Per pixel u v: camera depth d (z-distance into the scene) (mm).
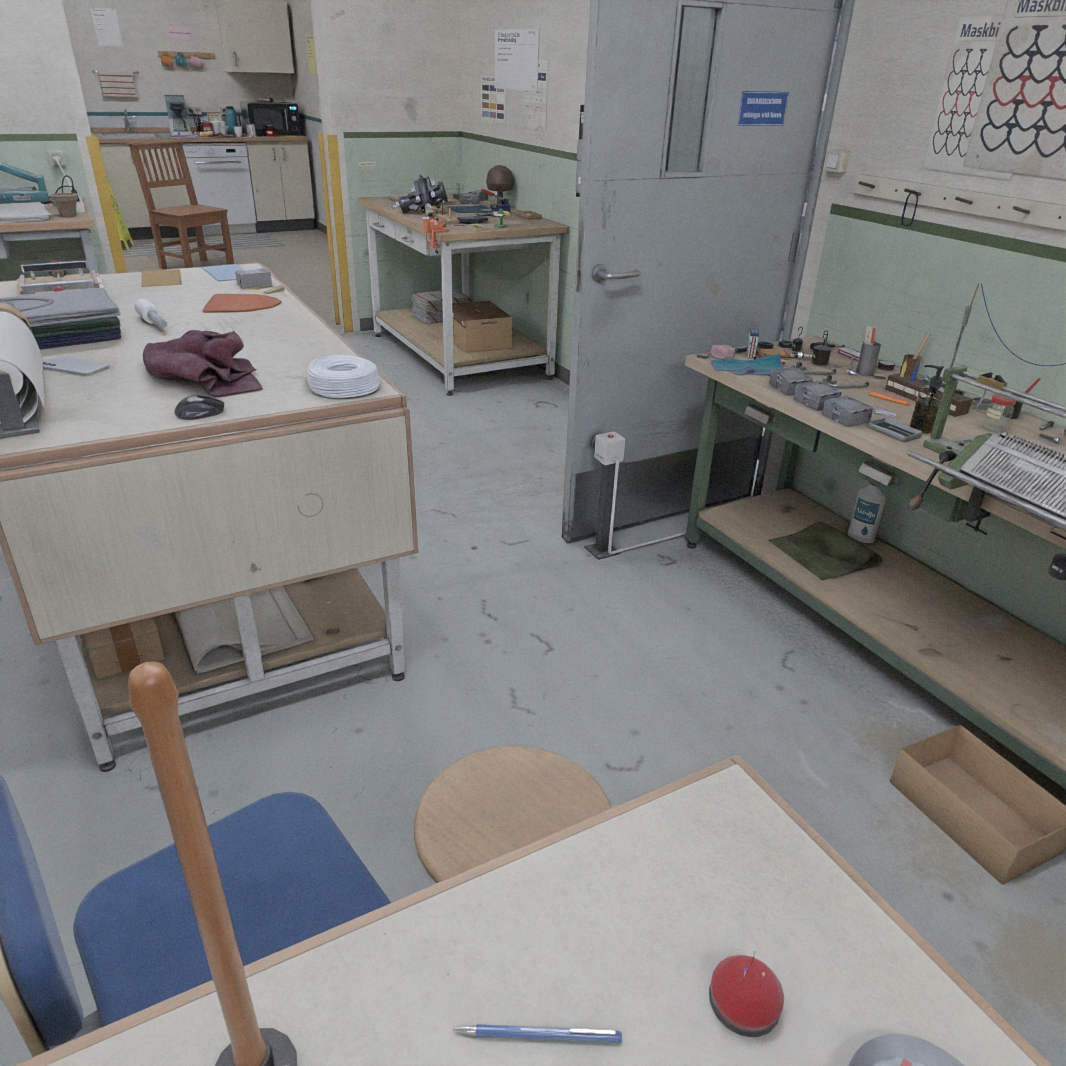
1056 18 2090
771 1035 704
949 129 2402
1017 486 1690
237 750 2155
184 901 1200
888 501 2891
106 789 2029
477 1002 722
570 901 811
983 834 1884
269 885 1227
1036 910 1811
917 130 2495
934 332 2590
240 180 8051
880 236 2688
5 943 808
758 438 3366
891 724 2316
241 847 1285
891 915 809
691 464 3251
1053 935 1759
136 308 2442
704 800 929
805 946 777
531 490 3519
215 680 2156
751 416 2628
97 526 1722
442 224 4053
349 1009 713
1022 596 2521
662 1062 683
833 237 2854
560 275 4531
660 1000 728
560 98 4156
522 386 4648
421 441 3936
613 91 2387
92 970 1110
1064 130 2130
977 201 2358
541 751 1454
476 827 1311
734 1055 689
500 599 2797
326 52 4658
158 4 7584
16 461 1621
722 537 2948
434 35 4888
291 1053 673
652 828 892
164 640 2279
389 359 4995
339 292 5462
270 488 1871
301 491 1911
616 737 2239
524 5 4264
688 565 3025
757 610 2786
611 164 2490
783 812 917
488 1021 708
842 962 764
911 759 2040
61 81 4151
